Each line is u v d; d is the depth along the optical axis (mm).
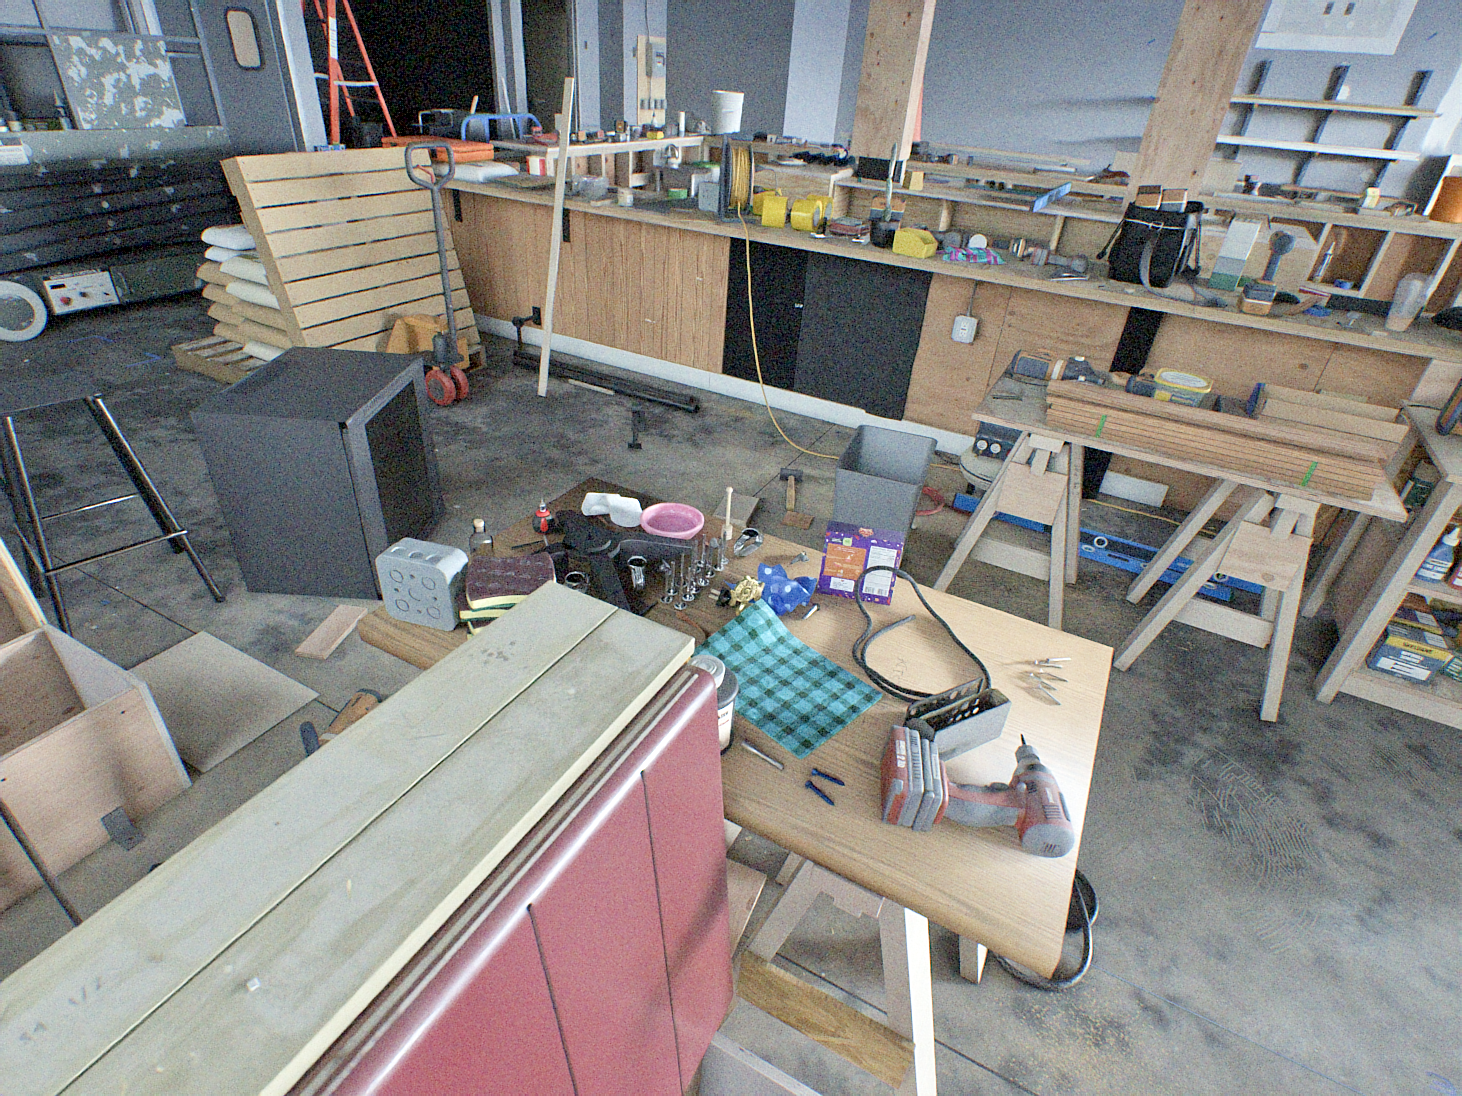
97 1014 466
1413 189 8111
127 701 1685
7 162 4022
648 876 743
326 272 3557
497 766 646
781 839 954
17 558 2614
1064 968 1639
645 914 755
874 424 3965
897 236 3189
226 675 2203
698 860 846
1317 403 2207
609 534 1362
